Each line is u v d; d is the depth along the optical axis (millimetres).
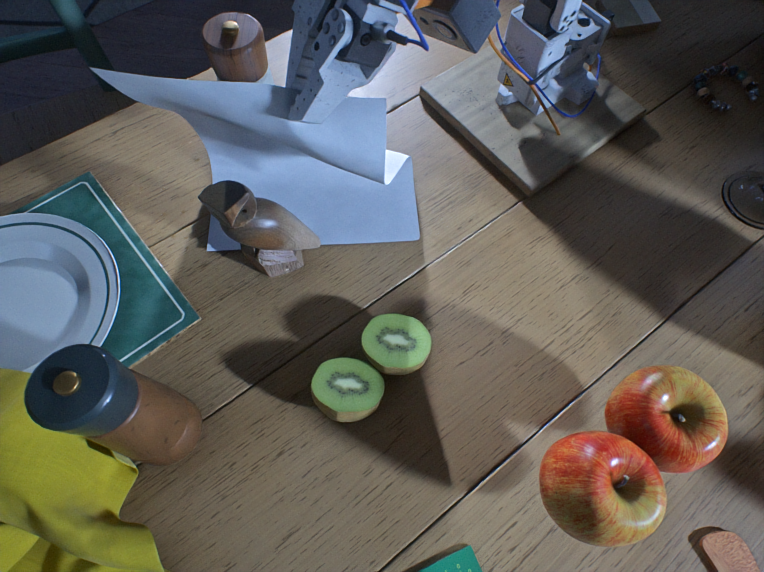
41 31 883
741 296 498
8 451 349
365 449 427
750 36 657
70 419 284
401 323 442
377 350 425
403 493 413
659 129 587
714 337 479
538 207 537
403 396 447
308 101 346
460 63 606
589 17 535
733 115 598
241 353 461
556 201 540
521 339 473
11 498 342
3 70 1608
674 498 417
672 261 512
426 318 479
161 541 395
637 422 356
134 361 449
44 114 953
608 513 319
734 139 583
